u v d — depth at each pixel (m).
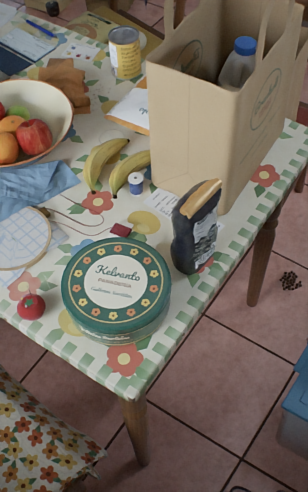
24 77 1.516
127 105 1.384
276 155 1.340
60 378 1.836
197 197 1.013
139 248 1.115
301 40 1.582
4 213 1.239
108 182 1.302
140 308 1.042
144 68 1.524
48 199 1.276
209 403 1.781
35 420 1.272
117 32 1.440
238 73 1.195
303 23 2.132
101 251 1.113
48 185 1.299
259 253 1.704
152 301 1.050
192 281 1.153
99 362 1.059
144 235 1.218
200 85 1.003
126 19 2.133
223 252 1.190
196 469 1.667
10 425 1.258
